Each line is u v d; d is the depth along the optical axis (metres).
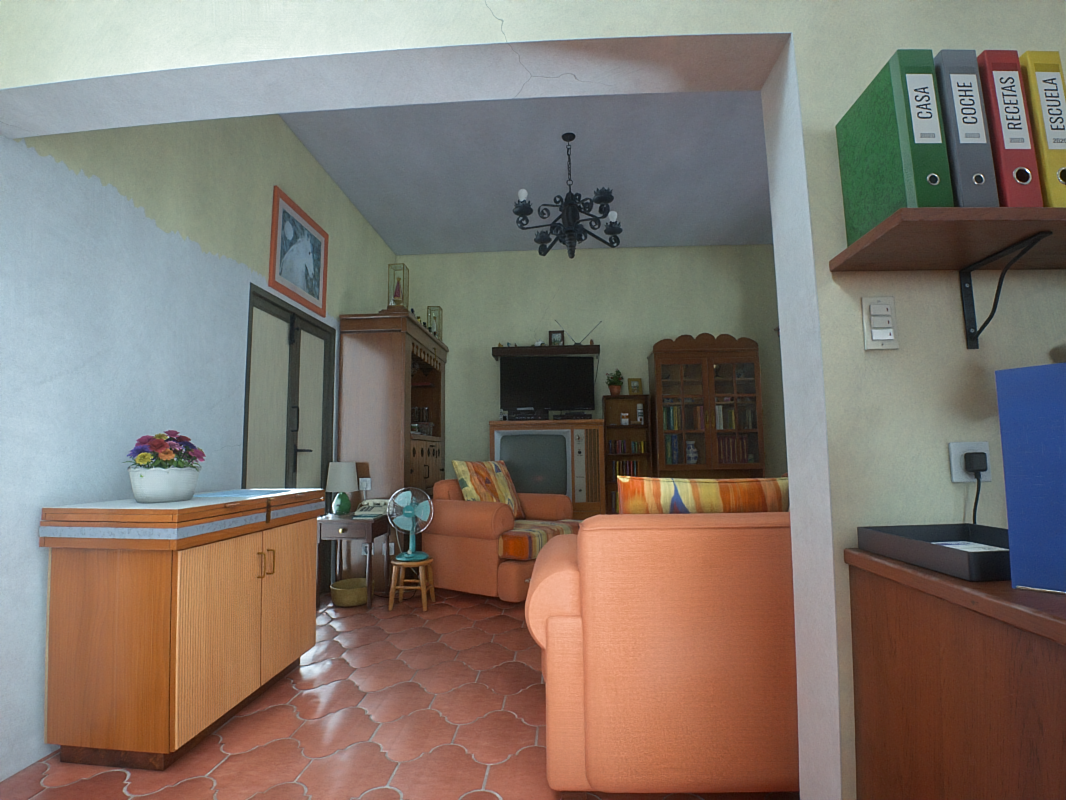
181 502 1.832
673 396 4.892
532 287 5.473
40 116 1.466
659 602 1.431
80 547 1.602
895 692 0.938
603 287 5.434
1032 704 0.643
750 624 1.420
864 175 1.082
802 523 1.259
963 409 1.128
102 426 1.928
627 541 1.451
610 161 3.837
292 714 1.983
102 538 1.601
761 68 1.359
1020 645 0.666
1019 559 0.731
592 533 1.470
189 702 1.635
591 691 1.426
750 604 1.425
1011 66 0.934
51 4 1.360
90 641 1.606
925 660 0.857
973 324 1.139
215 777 1.563
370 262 4.822
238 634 1.912
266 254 3.086
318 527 3.487
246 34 1.313
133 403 2.081
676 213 4.688
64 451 1.766
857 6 1.234
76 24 1.348
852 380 1.148
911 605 0.897
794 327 1.286
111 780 1.523
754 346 4.917
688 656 1.415
